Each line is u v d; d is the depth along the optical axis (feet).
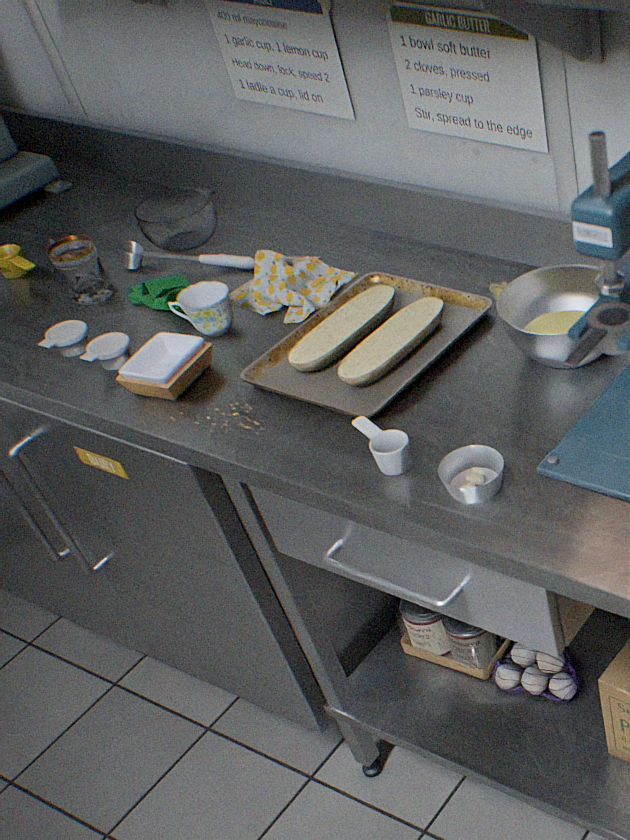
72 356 5.639
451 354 5.396
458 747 6.326
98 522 6.221
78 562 6.402
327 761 7.283
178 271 6.209
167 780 7.268
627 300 4.339
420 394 5.171
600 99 5.122
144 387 5.225
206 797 7.147
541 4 4.473
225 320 5.609
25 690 7.935
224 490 5.447
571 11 4.684
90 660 8.101
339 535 4.944
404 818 6.922
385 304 5.564
